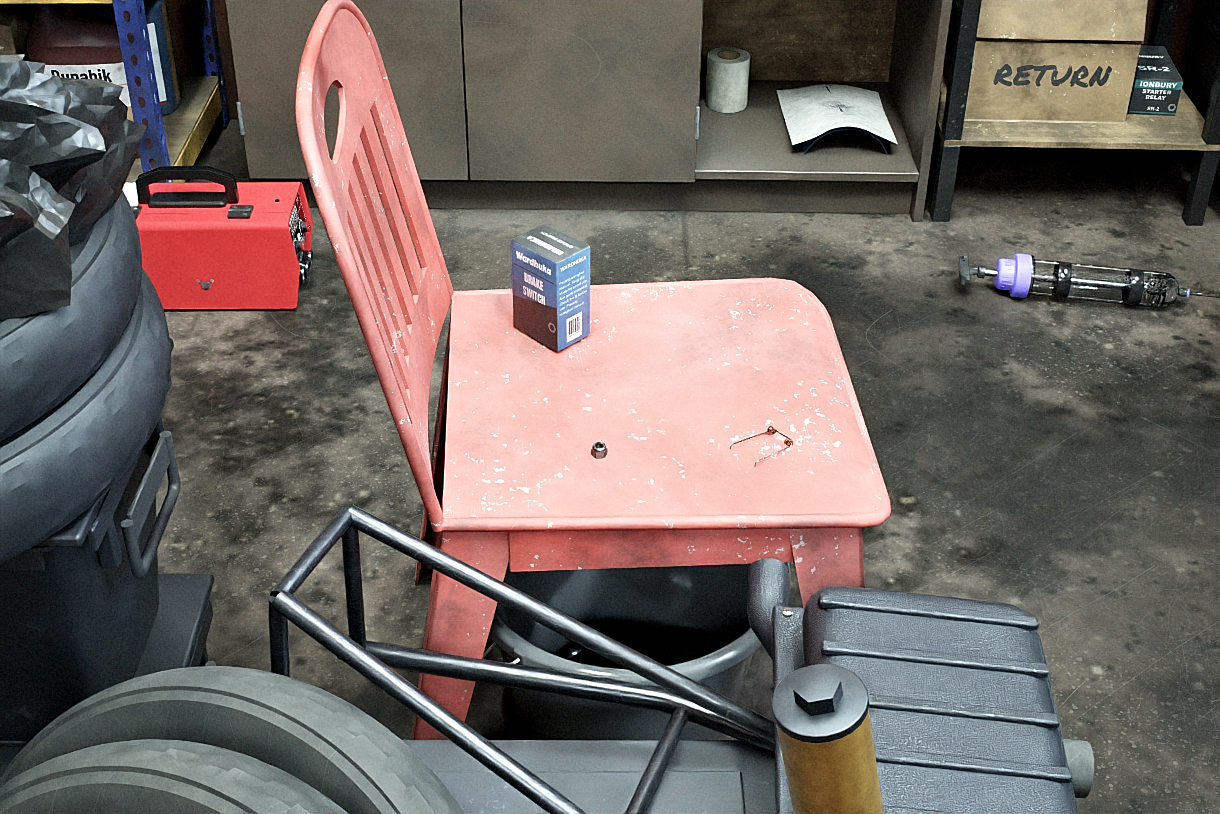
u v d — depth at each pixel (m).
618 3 2.534
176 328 2.481
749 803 1.348
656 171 2.711
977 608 1.299
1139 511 2.124
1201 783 1.730
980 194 2.877
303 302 2.548
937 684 1.223
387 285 1.502
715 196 2.793
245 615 1.942
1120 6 2.645
